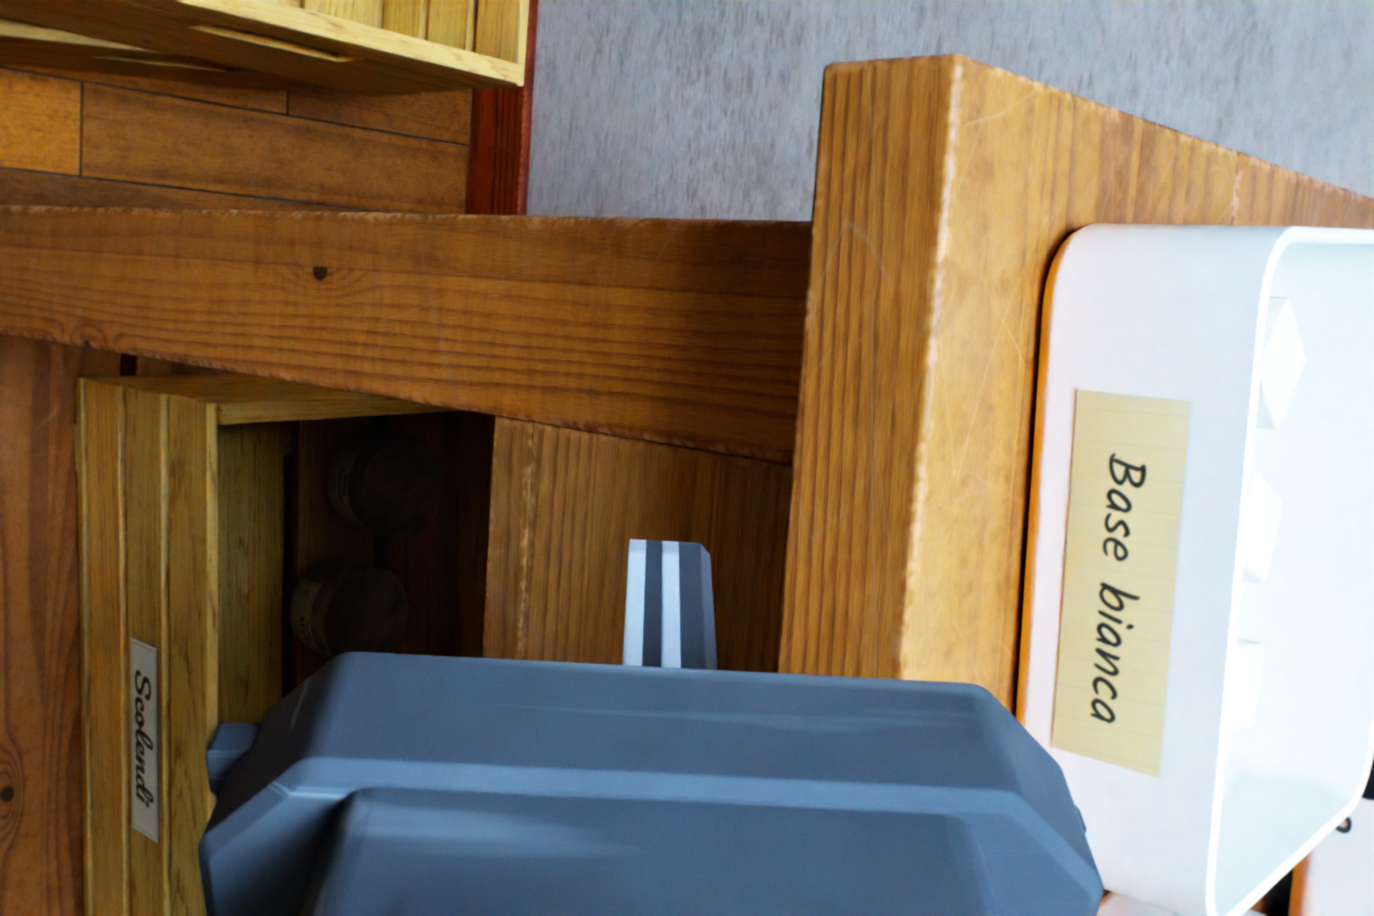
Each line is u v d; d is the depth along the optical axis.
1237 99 0.823
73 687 0.898
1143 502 0.291
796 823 0.172
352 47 0.798
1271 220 0.405
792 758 0.179
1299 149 0.800
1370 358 0.363
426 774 0.173
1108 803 0.304
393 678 0.187
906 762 0.180
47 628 0.880
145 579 0.826
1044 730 0.313
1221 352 0.277
